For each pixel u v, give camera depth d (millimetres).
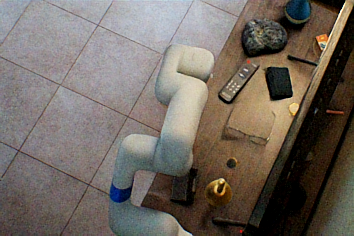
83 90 2562
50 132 2482
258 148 1941
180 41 2683
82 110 2528
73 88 2563
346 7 1593
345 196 1419
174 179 1871
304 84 2039
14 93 2536
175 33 2696
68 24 2676
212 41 2694
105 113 2530
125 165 1482
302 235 1919
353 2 1600
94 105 2540
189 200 1837
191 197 1845
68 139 2476
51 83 2564
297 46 2092
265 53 2073
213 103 1990
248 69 2027
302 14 2050
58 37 2649
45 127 2489
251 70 2026
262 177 1906
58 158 2443
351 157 1612
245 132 1959
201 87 1505
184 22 2720
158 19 2717
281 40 2049
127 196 1533
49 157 2442
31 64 2591
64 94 2550
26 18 2673
